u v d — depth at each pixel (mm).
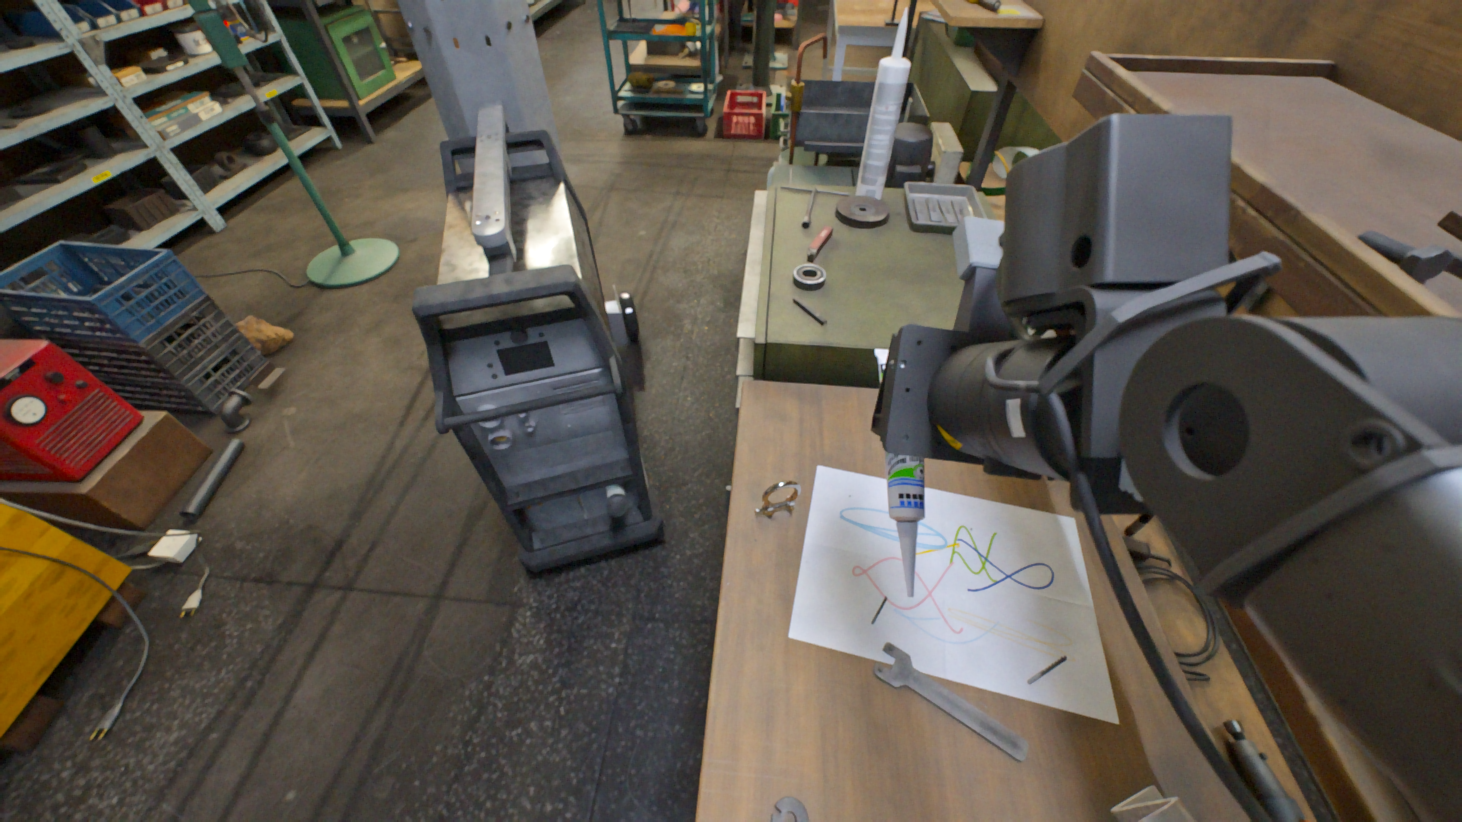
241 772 1091
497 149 1039
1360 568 97
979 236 296
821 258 868
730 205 2763
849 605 527
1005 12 866
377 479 1587
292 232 2563
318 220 2643
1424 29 342
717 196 2831
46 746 1121
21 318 1497
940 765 437
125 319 1483
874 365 739
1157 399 146
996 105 1039
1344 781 396
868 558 562
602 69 4347
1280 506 113
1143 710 465
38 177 2013
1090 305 178
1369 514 96
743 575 549
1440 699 86
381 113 3651
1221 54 500
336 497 1543
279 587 1358
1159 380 145
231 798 1062
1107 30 680
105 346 1545
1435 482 89
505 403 967
